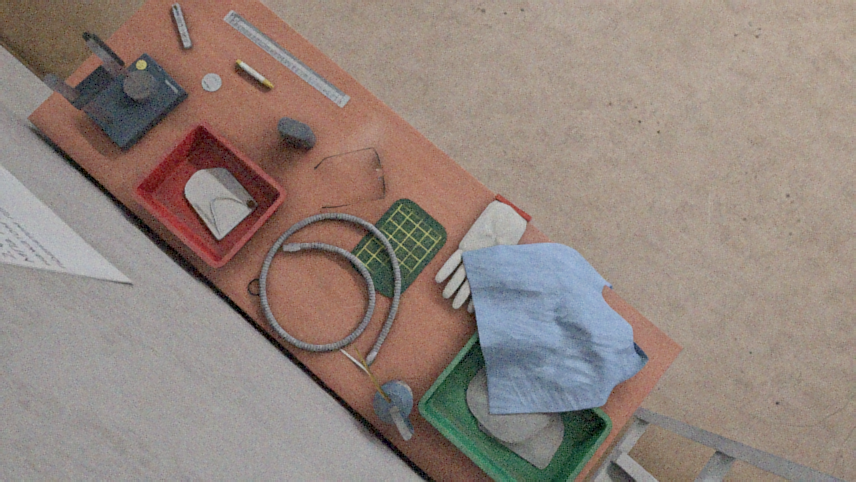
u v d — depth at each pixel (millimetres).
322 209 1116
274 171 1127
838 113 2058
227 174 1114
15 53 2022
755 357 1919
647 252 1971
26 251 600
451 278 1080
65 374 451
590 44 2090
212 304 1003
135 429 457
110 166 1125
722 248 1976
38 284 555
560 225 1983
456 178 1128
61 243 699
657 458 1864
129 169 1124
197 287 1029
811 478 942
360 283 1094
